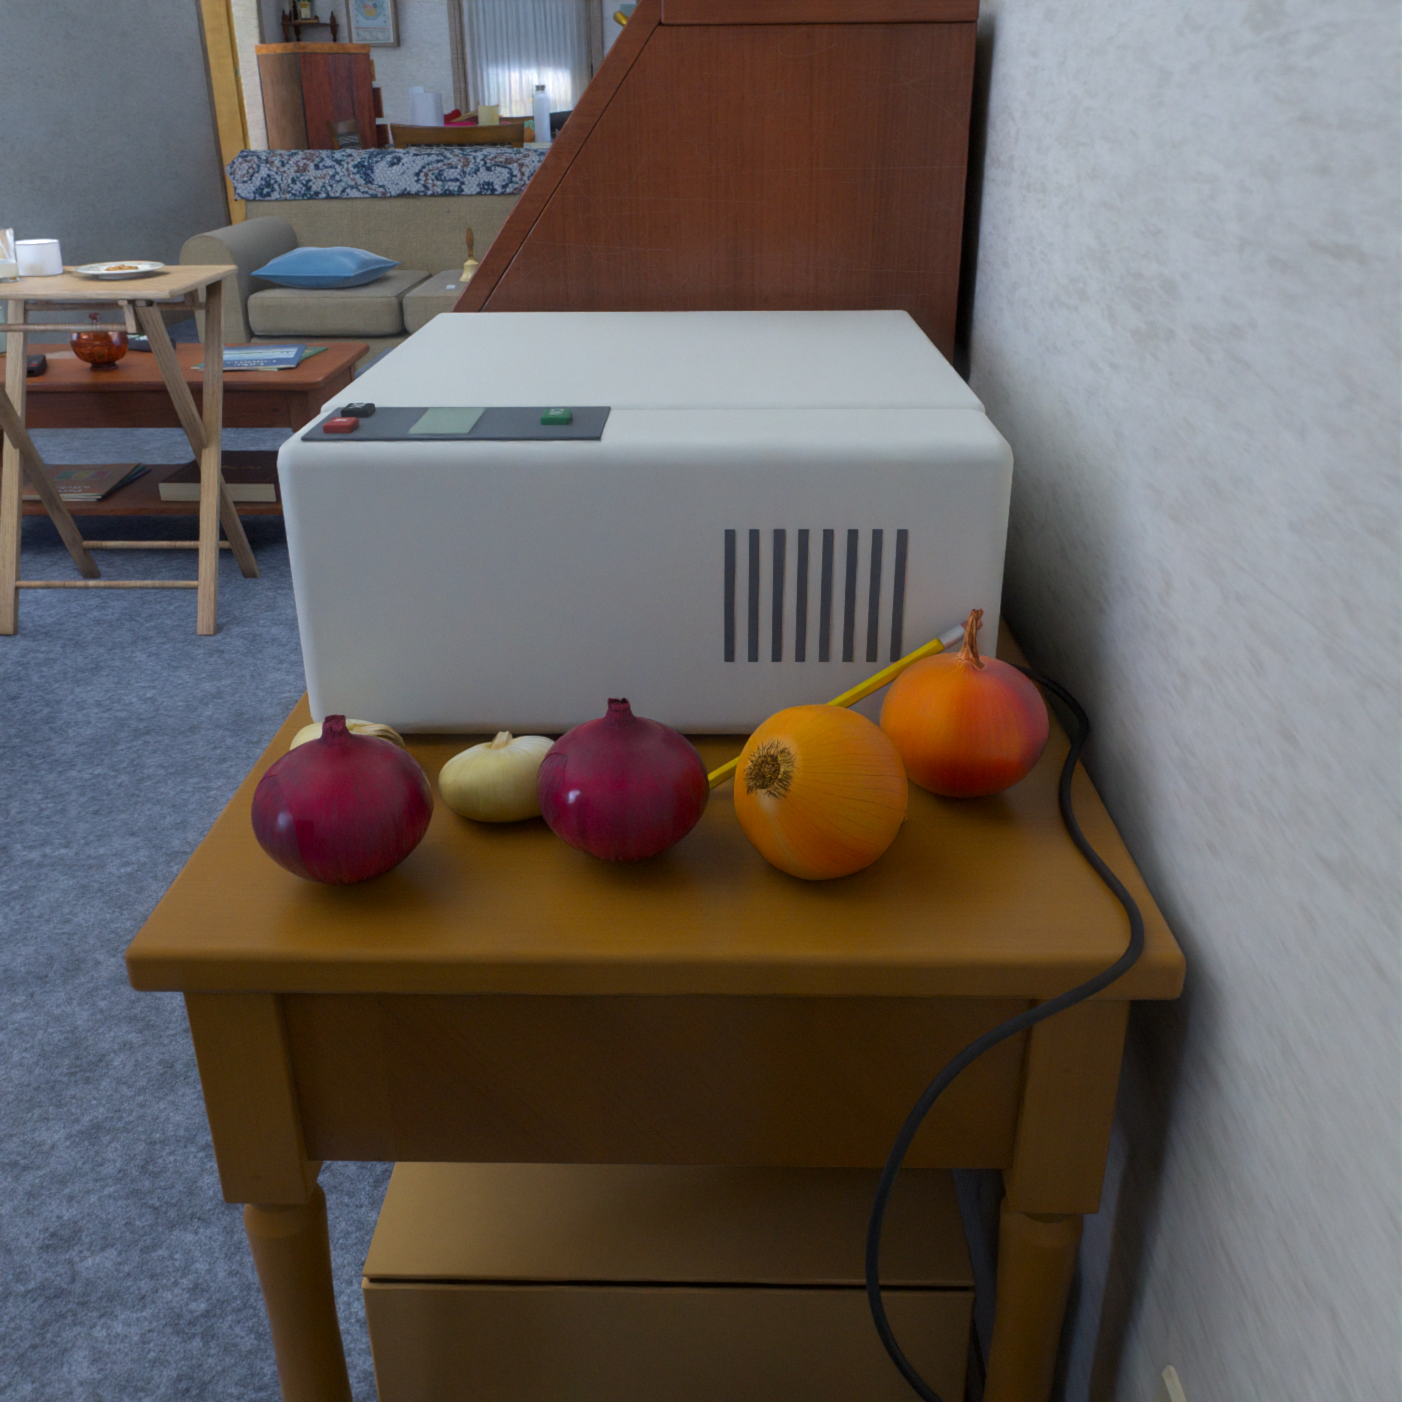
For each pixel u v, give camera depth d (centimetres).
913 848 61.2
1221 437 54.2
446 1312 72.9
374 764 56.3
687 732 70.6
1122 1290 67.3
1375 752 41.4
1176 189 59.7
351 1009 57.9
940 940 54.6
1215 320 54.9
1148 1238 63.3
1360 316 42.4
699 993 54.5
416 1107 60.0
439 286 416.0
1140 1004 64.5
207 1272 122.0
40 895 179.8
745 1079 58.9
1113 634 69.1
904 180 102.9
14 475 268.0
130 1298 119.4
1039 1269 62.4
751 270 105.9
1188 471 58.0
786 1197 76.8
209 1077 58.8
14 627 266.7
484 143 523.9
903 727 62.5
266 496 304.5
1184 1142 58.4
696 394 74.1
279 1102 59.2
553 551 66.4
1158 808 61.9
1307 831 46.2
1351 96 43.1
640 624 67.9
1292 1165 47.3
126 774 211.6
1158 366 62.1
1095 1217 72.2
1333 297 44.3
